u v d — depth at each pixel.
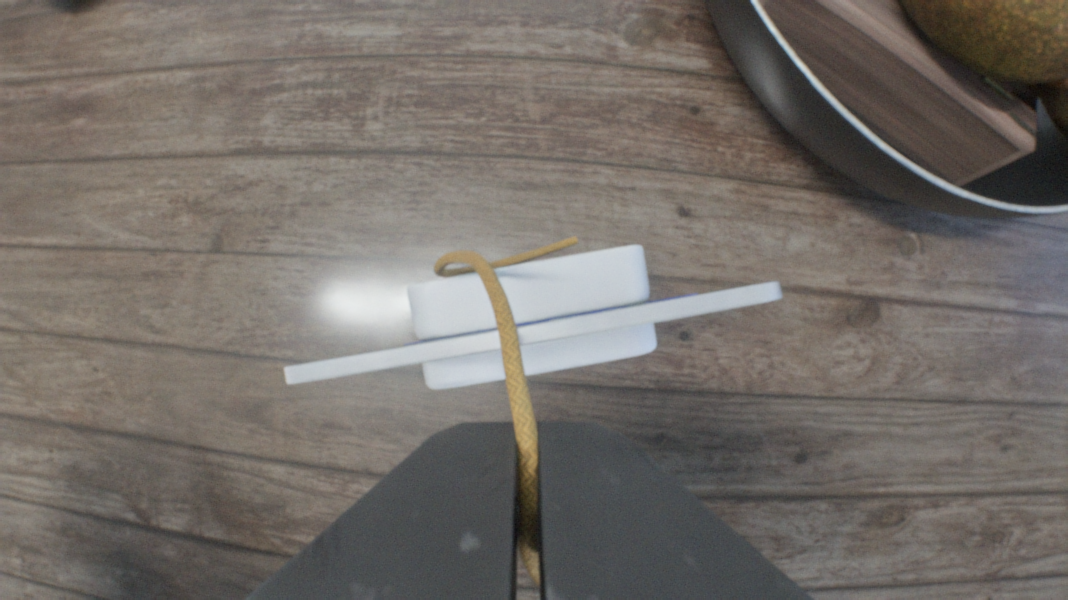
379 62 0.255
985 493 0.249
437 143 0.255
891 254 0.250
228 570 0.258
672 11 0.252
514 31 0.254
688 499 0.068
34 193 0.260
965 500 0.249
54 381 0.260
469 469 0.077
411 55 0.255
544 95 0.254
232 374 0.257
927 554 0.249
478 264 0.116
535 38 0.254
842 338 0.251
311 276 0.256
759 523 0.252
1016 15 0.136
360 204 0.256
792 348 0.251
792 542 0.251
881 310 0.250
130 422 0.259
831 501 0.251
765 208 0.251
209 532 0.258
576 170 0.253
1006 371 0.248
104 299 0.259
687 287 0.252
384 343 0.256
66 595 0.261
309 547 0.058
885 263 0.250
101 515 0.260
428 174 0.255
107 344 0.259
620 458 0.080
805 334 0.251
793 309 0.251
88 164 0.259
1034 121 0.189
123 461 0.259
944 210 0.192
